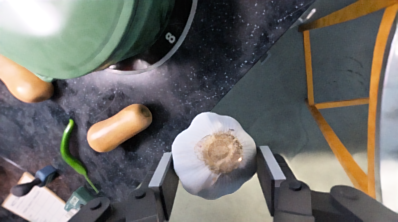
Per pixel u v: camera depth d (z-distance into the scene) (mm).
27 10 199
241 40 289
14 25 212
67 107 432
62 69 233
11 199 609
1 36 228
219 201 1565
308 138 1203
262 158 112
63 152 445
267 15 268
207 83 325
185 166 108
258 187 1422
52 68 236
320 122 799
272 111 1207
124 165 444
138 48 276
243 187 1457
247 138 116
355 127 1107
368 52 977
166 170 111
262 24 274
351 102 951
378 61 333
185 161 108
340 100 980
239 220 1577
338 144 626
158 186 99
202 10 289
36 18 201
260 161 117
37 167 541
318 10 969
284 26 267
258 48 286
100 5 186
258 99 1205
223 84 318
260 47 285
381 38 327
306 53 933
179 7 295
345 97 1068
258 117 1244
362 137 1115
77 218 82
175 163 115
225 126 112
